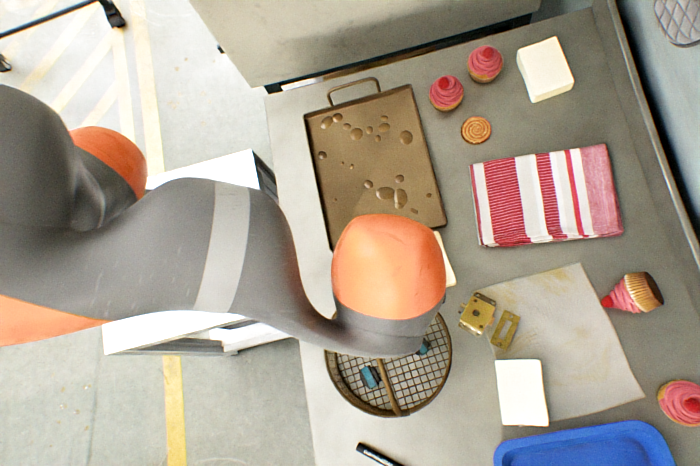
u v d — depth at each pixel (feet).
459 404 3.202
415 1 3.975
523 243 3.295
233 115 6.925
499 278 3.324
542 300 3.250
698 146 2.989
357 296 1.921
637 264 3.215
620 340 3.139
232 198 1.764
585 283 3.233
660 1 2.667
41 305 1.585
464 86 3.653
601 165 3.310
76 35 7.599
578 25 3.610
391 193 3.556
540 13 5.203
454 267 3.386
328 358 3.194
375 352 1.963
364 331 1.970
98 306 1.640
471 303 3.268
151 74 7.268
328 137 3.733
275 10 3.807
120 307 1.672
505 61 3.642
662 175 3.100
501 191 3.404
